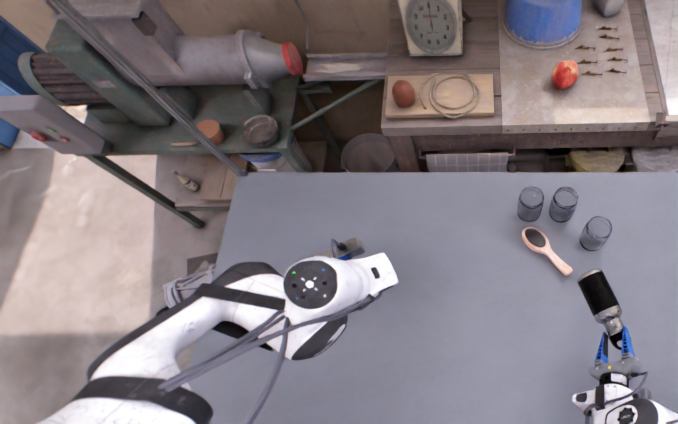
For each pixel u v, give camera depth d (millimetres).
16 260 1911
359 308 568
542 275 1091
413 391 991
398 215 1156
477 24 1316
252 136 1382
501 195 1175
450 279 1089
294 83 1475
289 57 1206
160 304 1832
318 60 1292
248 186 1193
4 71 2079
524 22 1221
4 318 1815
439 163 1286
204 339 1039
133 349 347
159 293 1850
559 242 1123
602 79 1232
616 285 1079
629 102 1201
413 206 1166
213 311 434
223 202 1766
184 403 336
